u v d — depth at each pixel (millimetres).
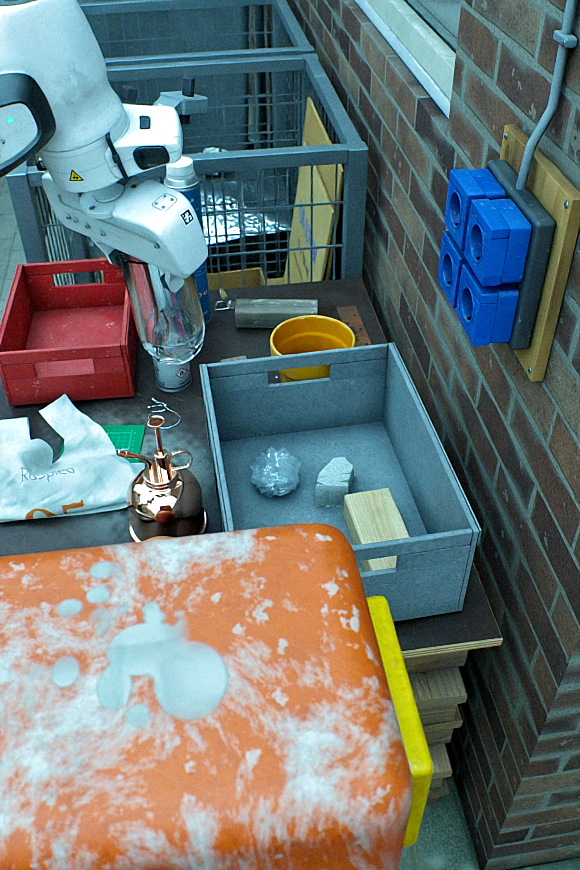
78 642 502
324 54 2114
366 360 1291
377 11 1609
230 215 2495
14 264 3016
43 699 473
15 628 510
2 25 619
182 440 1372
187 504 1157
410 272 1503
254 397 1299
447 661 1182
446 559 1017
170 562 549
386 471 1292
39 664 490
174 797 430
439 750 1349
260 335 1597
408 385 1203
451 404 1336
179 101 806
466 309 964
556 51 833
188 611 519
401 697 538
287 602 523
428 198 1341
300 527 575
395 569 1019
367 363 1295
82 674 485
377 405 1357
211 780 436
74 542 1207
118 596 528
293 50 2075
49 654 496
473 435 1240
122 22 2508
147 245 796
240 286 2165
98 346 1372
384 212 1653
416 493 1227
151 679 482
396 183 1534
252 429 1343
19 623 513
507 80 967
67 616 517
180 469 1186
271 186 2657
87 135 705
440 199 1278
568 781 1203
